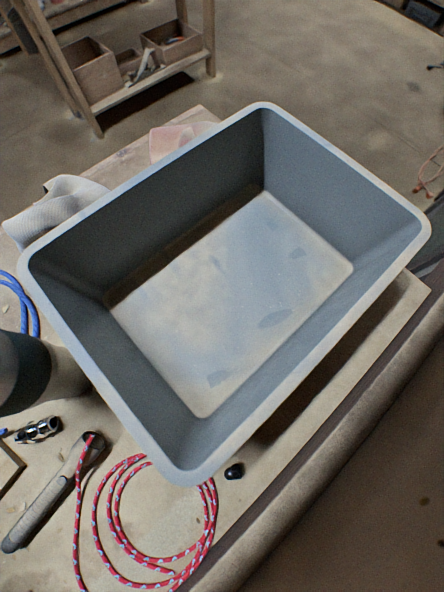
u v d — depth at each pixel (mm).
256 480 287
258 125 327
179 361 325
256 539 244
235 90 1785
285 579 203
